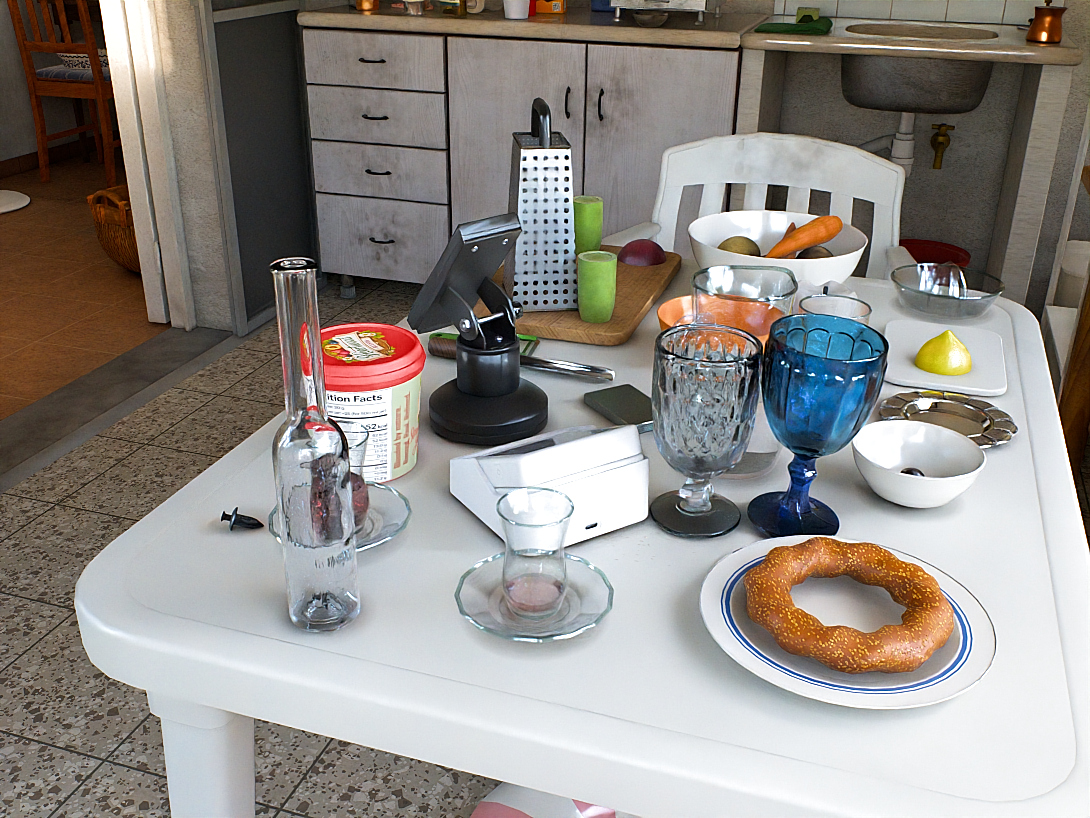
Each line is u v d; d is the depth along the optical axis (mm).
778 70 3104
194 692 747
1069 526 895
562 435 933
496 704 689
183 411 2746
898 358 1199
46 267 3783
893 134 3237
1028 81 2879
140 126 3034
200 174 3054
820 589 799
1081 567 840
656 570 831
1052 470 983
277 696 722
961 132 3176
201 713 830
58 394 2817
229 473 959
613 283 1250
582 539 861
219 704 744
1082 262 2706
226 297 3198
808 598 788
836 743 663
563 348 1239
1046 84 2612
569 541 854
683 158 2009
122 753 1652
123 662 759
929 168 3243
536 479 824
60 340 3170
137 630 753
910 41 2643
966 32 2951
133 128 3024
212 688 739
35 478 2423
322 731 722
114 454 2531
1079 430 2158
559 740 663
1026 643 755
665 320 1207
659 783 647
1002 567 841
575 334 1248
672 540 871
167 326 3283
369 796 1580
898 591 757
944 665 709
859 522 899
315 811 1553
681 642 751
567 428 971
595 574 825
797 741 664
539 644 747
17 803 1559
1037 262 3254
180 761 868
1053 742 666
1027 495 944
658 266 1463
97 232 3616
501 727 674
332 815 1546
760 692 705
